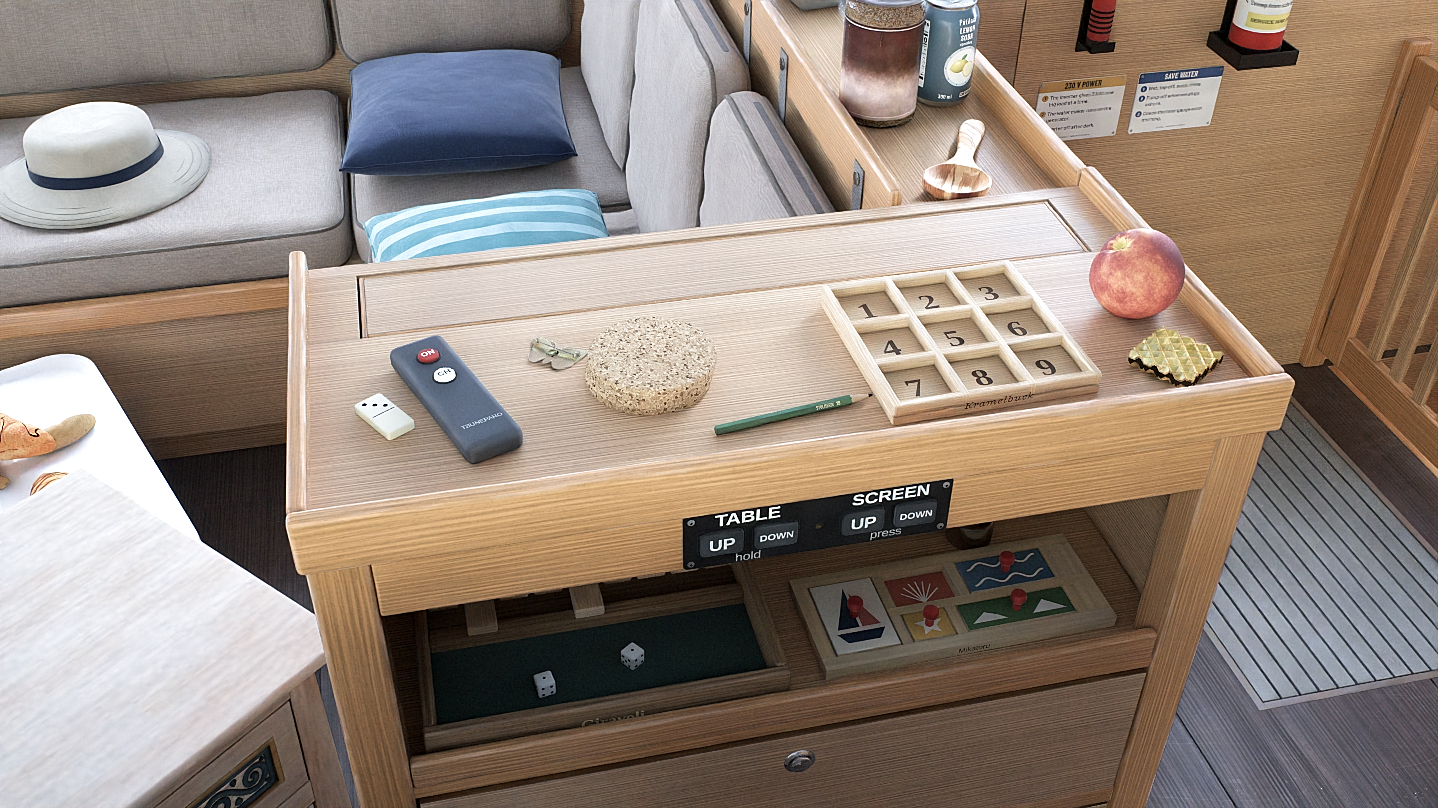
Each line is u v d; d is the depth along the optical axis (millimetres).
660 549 1035
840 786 1265
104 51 2486
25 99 2563
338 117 2541
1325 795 1903
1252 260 2517
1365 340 2708
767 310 1177
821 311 1177
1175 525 1188
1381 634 2142
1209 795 1901
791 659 1253
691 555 1042
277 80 2648
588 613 1254
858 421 1059
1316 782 1920
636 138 2105
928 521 1073
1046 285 1212
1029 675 1233
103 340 2228
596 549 1020
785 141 1570
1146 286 1127
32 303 2187
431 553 973
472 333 1146
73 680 1261
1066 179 1370
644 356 1082
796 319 1167
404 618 1288
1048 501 1100
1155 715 1312
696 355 1083
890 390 1058
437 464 1014
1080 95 2220
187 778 1236
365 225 2120
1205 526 1162
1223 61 2246
